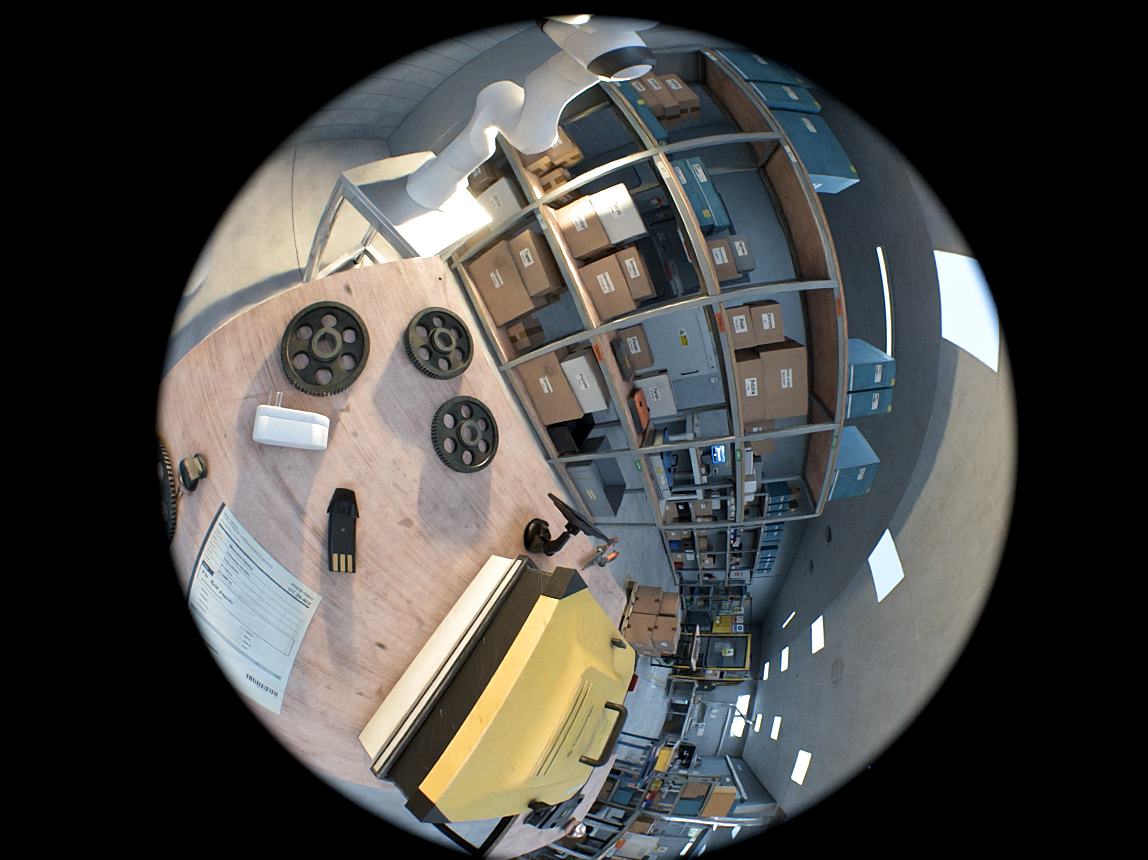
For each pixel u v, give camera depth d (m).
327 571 0.151
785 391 1.035
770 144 0.354
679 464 3.976
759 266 1.986
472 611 0.267
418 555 0.257
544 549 0.411
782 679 2.908
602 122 1.070
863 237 0.714
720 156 1.292
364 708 0.103
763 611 6.083
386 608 0.198
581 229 0.952
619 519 2.854
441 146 0.570
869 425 1.557
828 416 1.007
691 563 5.501
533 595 0.272
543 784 0.105
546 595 0.260
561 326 2.241
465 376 0.363
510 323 1.484
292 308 0.124
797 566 3.963
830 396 0.987
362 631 0.160
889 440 1.216
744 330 0.973
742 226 1.781
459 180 0.357
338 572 0.162
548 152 0.668
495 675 0.175
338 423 0.192
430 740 0.098
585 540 0.613
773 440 1.404
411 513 0.262
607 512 1.995
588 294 1.142
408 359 0.276
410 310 0.274
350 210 0.513
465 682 0.172
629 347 1.452
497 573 0.322
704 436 3.528
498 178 0.927
